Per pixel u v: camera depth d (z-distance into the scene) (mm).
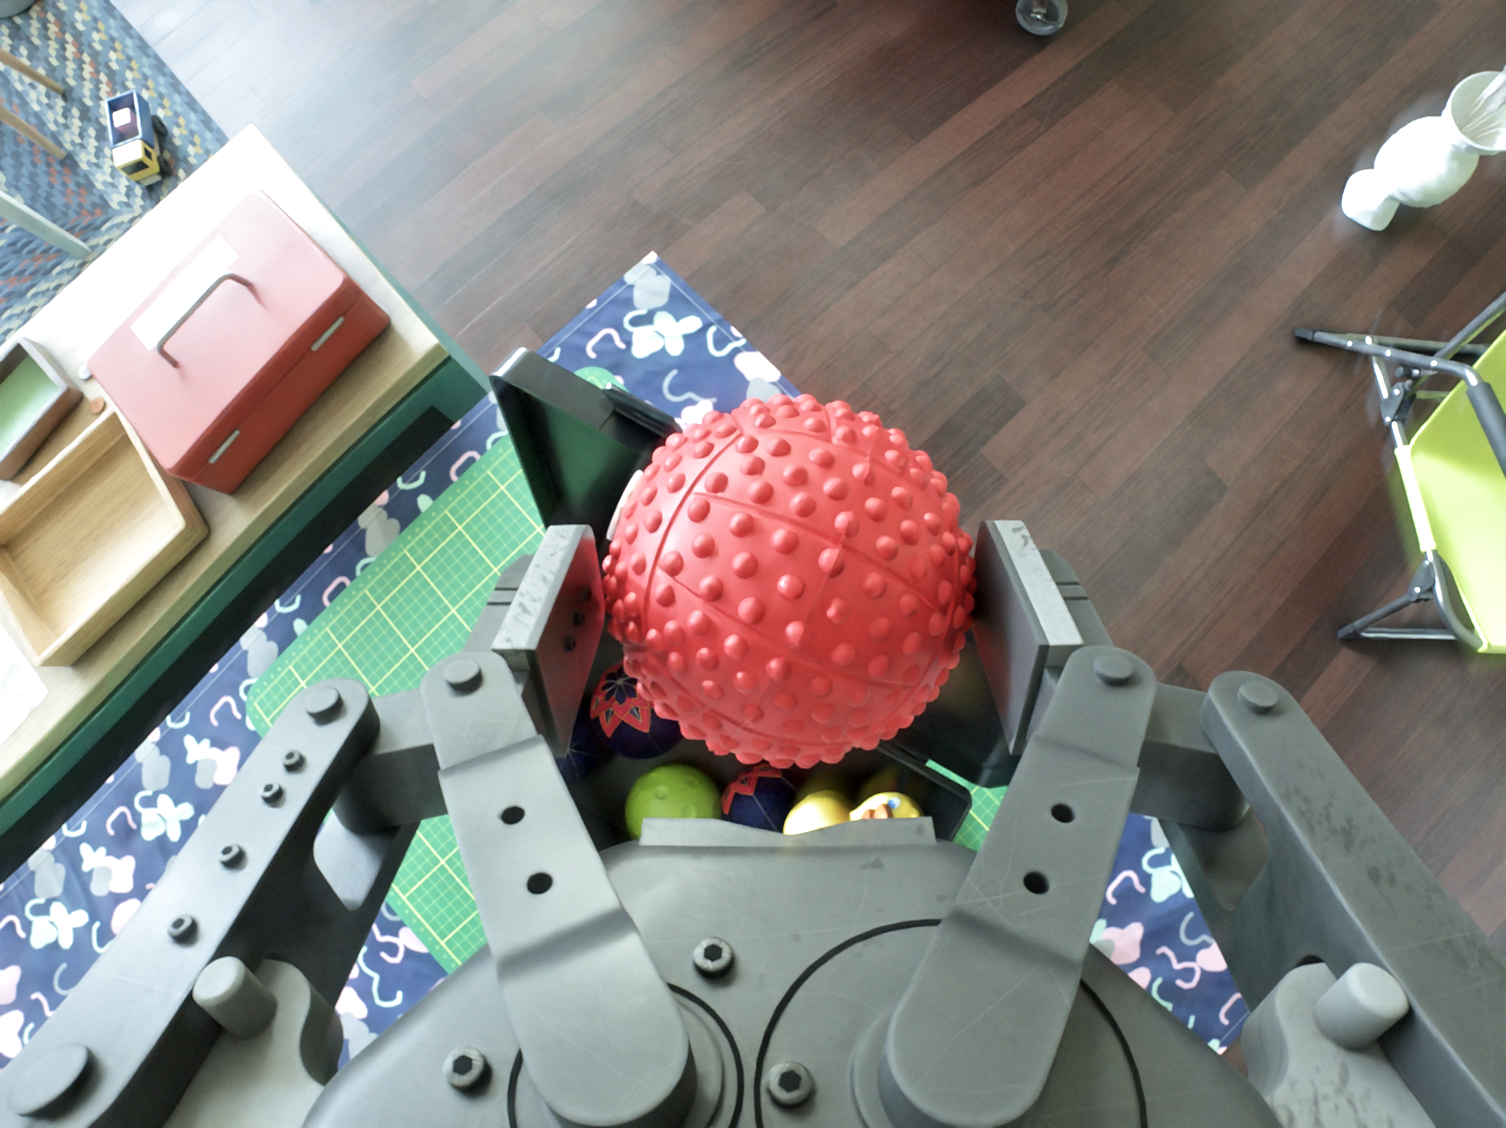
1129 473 1439
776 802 522
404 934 589
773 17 1602
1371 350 1242
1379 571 1398
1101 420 1454
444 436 643
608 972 56
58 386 671
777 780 535
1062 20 1513
